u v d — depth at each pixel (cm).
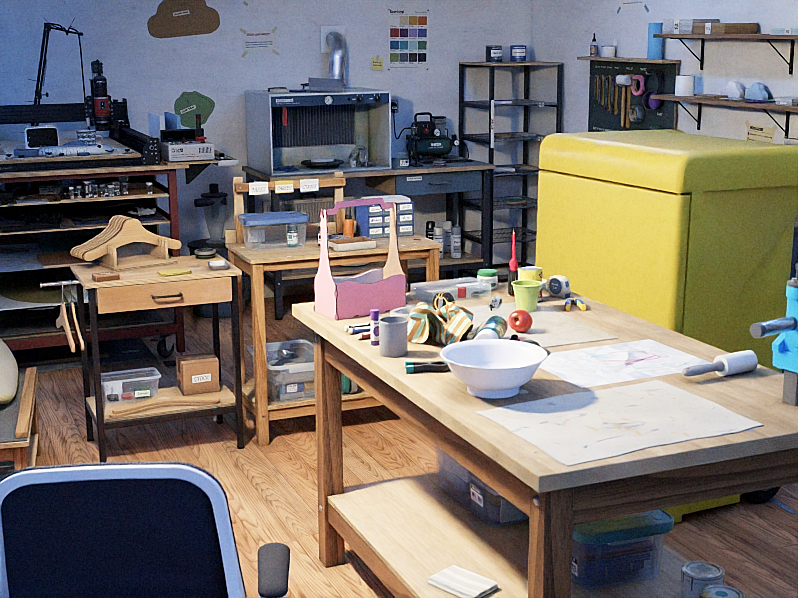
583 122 750.8
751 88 587.7
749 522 417.7
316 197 768.1
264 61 736.4
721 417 264.5
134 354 635.4
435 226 805.3
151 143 591.1
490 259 770.0
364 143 750.0
